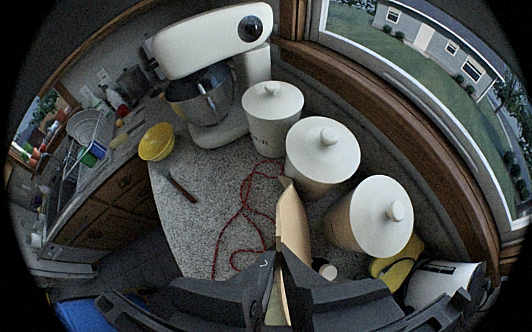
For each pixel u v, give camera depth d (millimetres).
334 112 404
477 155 116
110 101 515
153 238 1075
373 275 206
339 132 251
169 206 364
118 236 764
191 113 327
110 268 815
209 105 306
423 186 249
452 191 165
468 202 115
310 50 328
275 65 513
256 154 438
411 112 215
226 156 438
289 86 325
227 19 220
